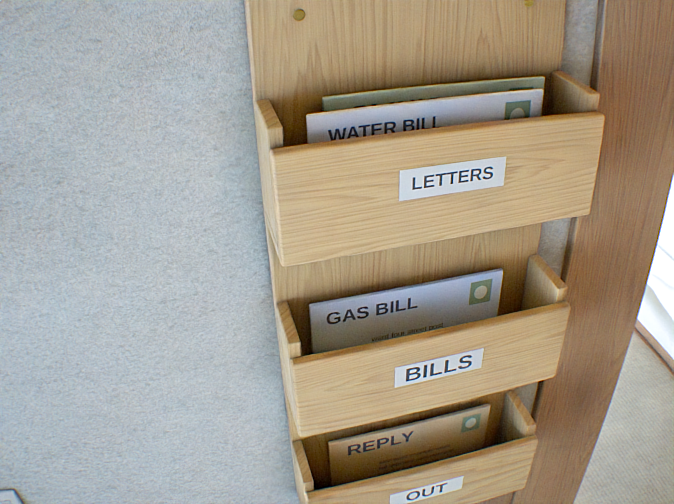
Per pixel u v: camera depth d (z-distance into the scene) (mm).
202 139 548
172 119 531
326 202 506
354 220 521
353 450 767
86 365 641
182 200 573
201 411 713
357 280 653
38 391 643
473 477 760
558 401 852
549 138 525
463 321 697
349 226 523
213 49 509
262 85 523
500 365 659
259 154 558
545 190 553
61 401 658
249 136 557
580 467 971
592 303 764
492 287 681
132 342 640
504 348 647
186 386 688
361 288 660
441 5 522
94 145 525
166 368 668
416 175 512
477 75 565
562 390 841
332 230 521
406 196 521
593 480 1935
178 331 647
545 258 719
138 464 735
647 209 706
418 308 670
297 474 756
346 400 628
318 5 499
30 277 573
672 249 2243
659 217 718
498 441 853
